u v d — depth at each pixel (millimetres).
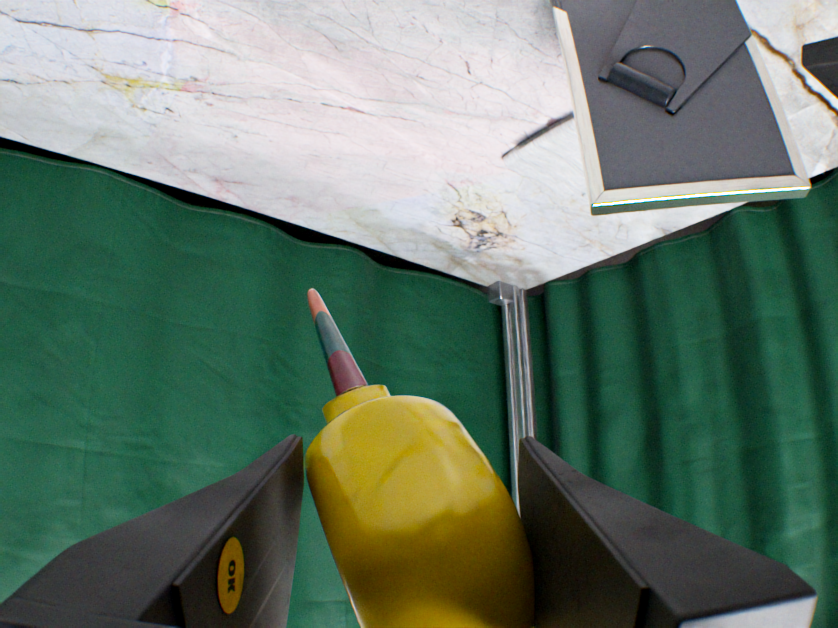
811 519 559
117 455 530
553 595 101
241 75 472
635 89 341
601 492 98
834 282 588
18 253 513
